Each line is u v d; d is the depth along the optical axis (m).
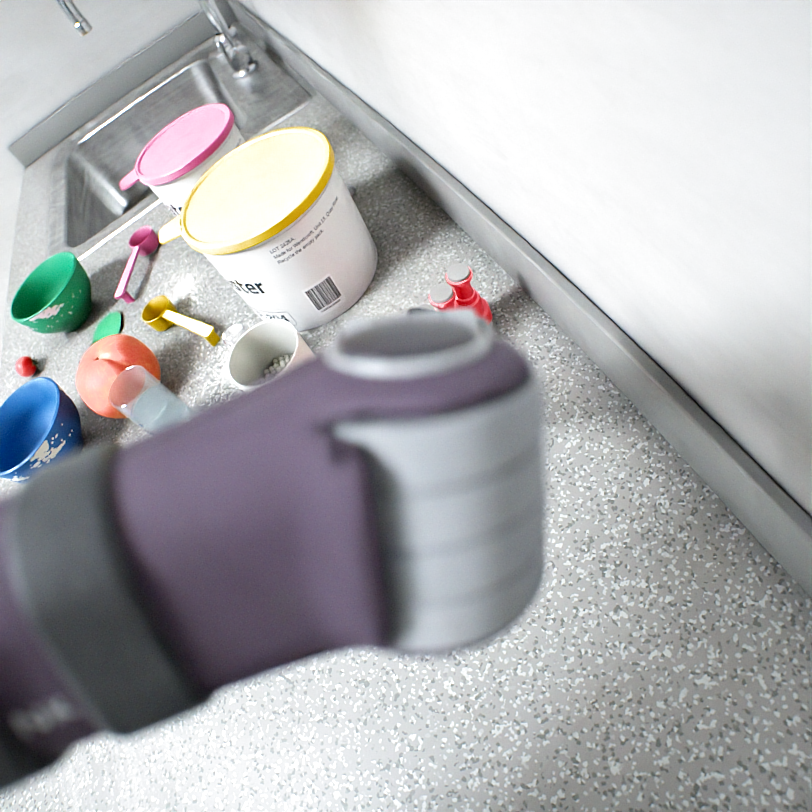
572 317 0.407
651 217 0.255
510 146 0.357
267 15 0.885
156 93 1.146
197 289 0.660
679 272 0.259
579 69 0.235
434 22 0.341
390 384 0.083
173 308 0.635
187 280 0.677
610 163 0.260
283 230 0.460
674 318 0.289
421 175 0.571
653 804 0.261
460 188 0.496
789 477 0.261
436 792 0.299
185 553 0.075
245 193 0.495
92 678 0.072
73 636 0.070
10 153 1.177
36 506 0.076
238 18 1.174
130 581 0.073
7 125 1.139
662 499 0.348
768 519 0.283
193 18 1.160
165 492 0.078
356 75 0.607
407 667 0.347
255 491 0.078
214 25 0.914
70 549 0.072
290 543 0.078
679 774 0.264
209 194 0.519
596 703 0.297
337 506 0.078
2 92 1.095
